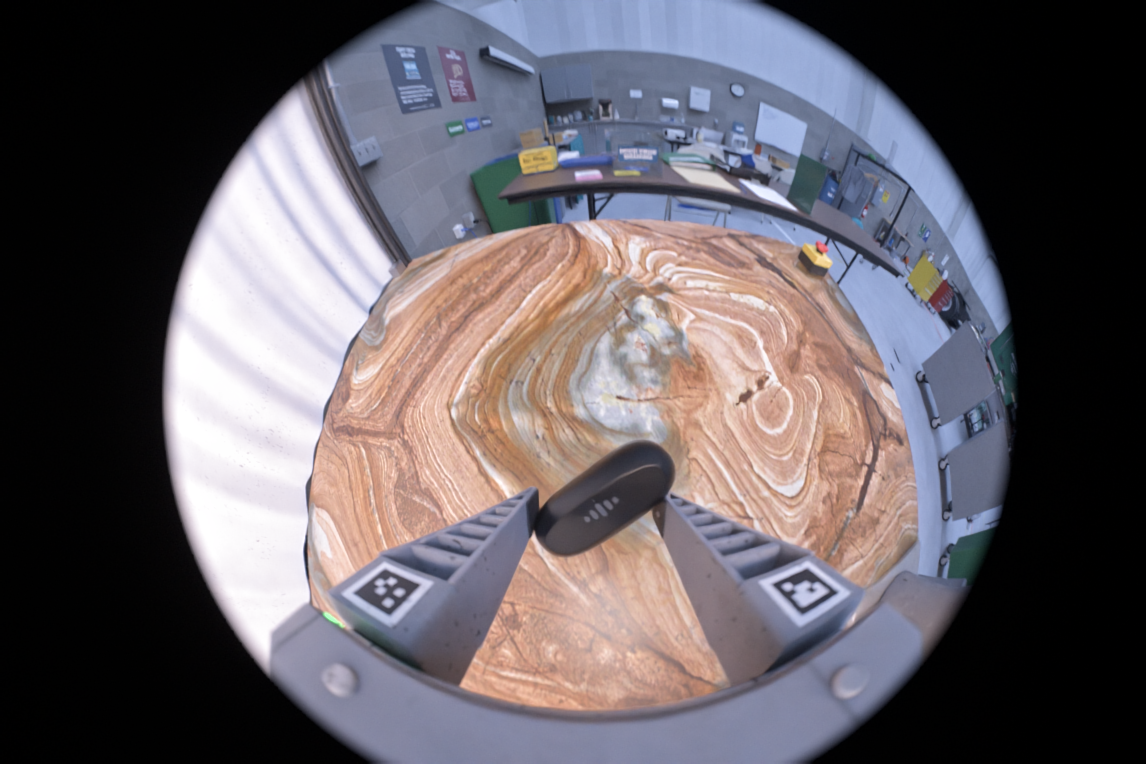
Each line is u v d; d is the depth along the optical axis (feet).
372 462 0.917
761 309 1.146
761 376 0.963
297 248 0.601
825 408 0.853
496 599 0.190
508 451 0.911
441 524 0.786
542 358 1.090
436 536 0.200
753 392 0.933
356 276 1.303
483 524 0.271
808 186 1.693
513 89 3.669
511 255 1.532
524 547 0.314
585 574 0.693
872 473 0.651
